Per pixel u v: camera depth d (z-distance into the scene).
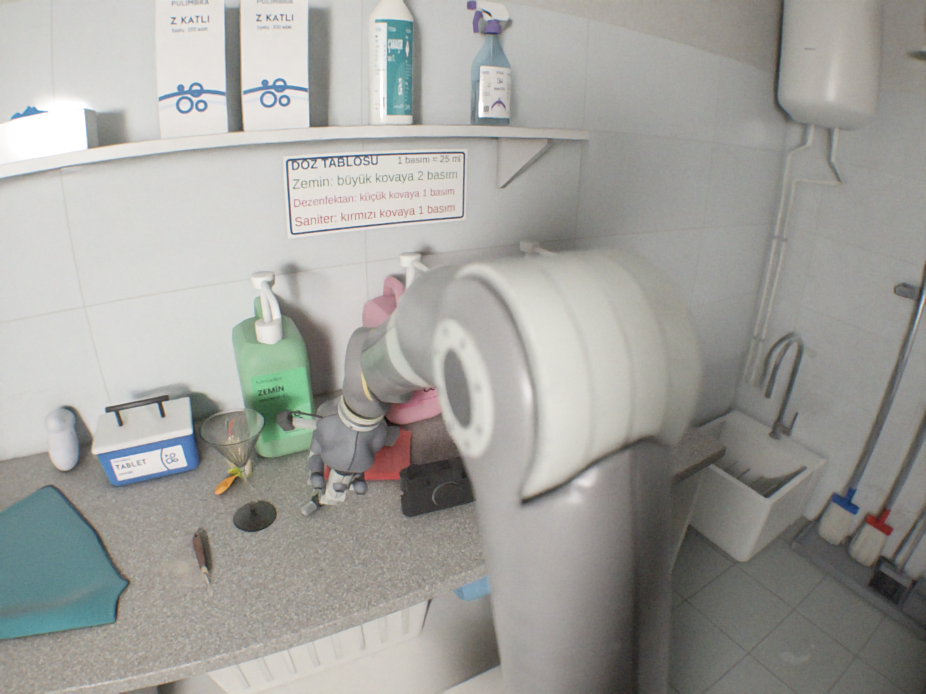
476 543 0.768
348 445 0.641
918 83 1.262
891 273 1.521
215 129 0.738
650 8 1.253
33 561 0.608
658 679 0.217
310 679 0.884
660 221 1.563
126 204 0.833
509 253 1.316
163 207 0.872
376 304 1.066
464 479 0.831
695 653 1.411
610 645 0.201
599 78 1.257
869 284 1.606
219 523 0.769
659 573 0.210
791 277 1.901
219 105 0.727
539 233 1.341
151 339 0.944
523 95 1.169
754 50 1.527
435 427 1.070
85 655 0.496
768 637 1.429
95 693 0.465
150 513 0.769
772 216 1.910
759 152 1.723
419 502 0.813
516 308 0.184
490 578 0.234
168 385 0.993
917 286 1.433
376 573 0.703
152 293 0.916
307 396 0.929
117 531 0.717
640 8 1.237
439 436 1.040
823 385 1.841
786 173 1.791
